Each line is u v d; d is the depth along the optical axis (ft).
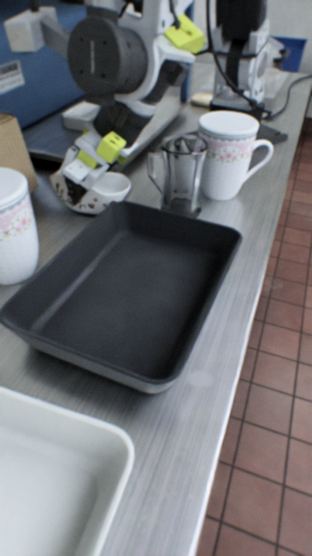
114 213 1.537
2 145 1.514
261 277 1.421
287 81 3.583
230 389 1.055
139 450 0.920
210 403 1.021
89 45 1.022
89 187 1.384
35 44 1.156
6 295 1.313
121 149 1.377
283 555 3.138
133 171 2.064
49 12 1.261
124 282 1.361
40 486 0.842
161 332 1.188
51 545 0.760
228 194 1.808
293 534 3.254
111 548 0.769
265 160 1.789
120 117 1.320
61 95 2.510
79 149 1.339
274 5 8.733
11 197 1.117
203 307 1.255
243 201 1.847
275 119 2.762
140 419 0.981
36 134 2.213
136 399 1.024
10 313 1.095
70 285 1.323
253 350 4.742
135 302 1.286
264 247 1.564
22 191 1.155
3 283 1.337
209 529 3.266
